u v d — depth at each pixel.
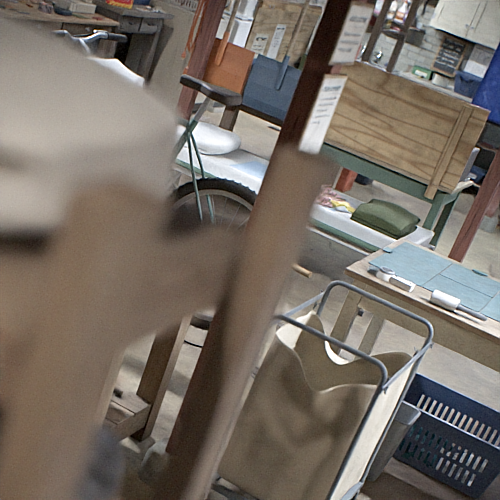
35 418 0.648
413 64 10.810
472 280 4.265
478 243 8.721
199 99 9.925
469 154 6.185
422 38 10.690
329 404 3.341
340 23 2.923
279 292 0.945
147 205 0.602
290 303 5.879
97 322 0.619
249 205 4.148
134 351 4.645
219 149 6.339
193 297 0.862
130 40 9.983
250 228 0.898
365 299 3.929
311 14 8.034
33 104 0.720
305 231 0.922
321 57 2.977
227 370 0.951
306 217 0.903
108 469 1.025
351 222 5.931
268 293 0.915
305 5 6.541
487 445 4.207
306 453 3.422
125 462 3.757
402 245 4.431
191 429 0.990
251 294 0.916
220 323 0.940
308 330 3.228
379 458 4.144
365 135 6.449
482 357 3.781
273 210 0.882
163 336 3.729
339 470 3.325
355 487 3.924
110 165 0.766
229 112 7.359
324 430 3.400
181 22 9.324
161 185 0.843
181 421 0.993
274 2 7.303
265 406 3.465
